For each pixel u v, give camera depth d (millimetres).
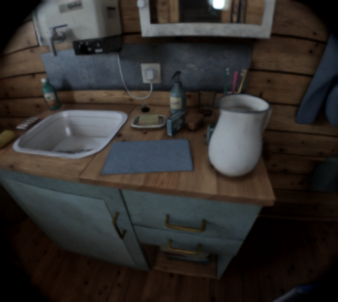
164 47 687
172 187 435
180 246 649
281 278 926
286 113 780
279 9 546
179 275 985
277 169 986
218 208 465
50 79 854
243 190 421
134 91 816
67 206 615
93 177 469
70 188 536
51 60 788
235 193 415
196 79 745
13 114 1080
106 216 600
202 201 458
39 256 1045
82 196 548
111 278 969
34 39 748
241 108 439
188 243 622
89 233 734
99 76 807
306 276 908
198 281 954
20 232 1174
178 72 653
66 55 764
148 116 684
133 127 680
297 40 595
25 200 674
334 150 841
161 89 799
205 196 428
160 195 473
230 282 939
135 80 793
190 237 591
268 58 659
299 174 985
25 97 987
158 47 691
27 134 667
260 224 1224
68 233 795
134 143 587
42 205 661
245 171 421
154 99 824
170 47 684
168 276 982
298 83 690
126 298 885
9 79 911
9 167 524
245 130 366
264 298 851
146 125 649
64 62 787
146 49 702
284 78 691
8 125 1157
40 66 836
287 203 1151
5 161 532
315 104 662
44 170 494
